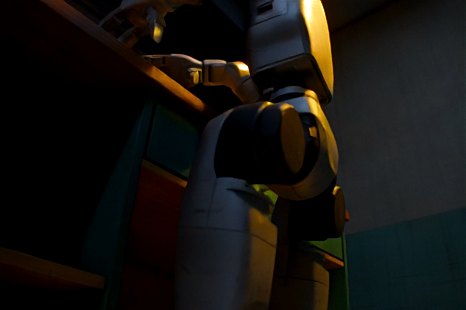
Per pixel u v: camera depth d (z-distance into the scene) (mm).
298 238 620
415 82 2061
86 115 775
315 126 489
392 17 2375
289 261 551
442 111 1875
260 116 405
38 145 895
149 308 1210
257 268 349
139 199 745
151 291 1239
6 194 954
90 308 513
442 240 1618
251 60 593
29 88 700
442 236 1626
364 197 2002
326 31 689
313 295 519
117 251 532
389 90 2167
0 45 598
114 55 619
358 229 1948
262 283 352
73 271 479
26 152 930
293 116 423
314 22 596
